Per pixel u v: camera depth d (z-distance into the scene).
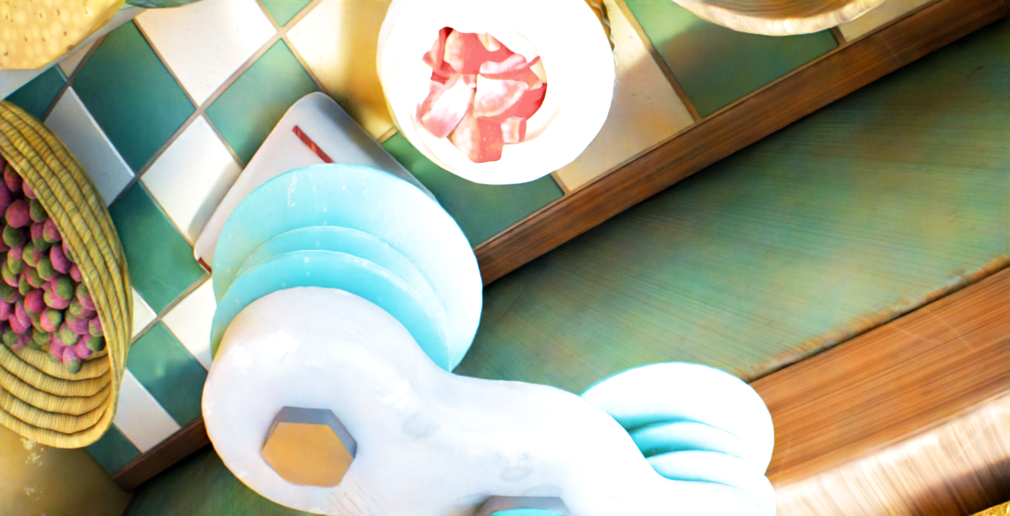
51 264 0.267
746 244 0.221
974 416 0.133
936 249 0.172
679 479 0.097
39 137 0.231
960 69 0.232
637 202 0.274
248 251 0.083
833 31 0.240
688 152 0.263
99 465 0.388
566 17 0.199
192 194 0.282
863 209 0.202
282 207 0.082
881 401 0.147
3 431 0.334
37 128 0.233
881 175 0.210
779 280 0.198
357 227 0.084
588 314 0.241
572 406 0.083
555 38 0.198
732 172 0.264
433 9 0.201
